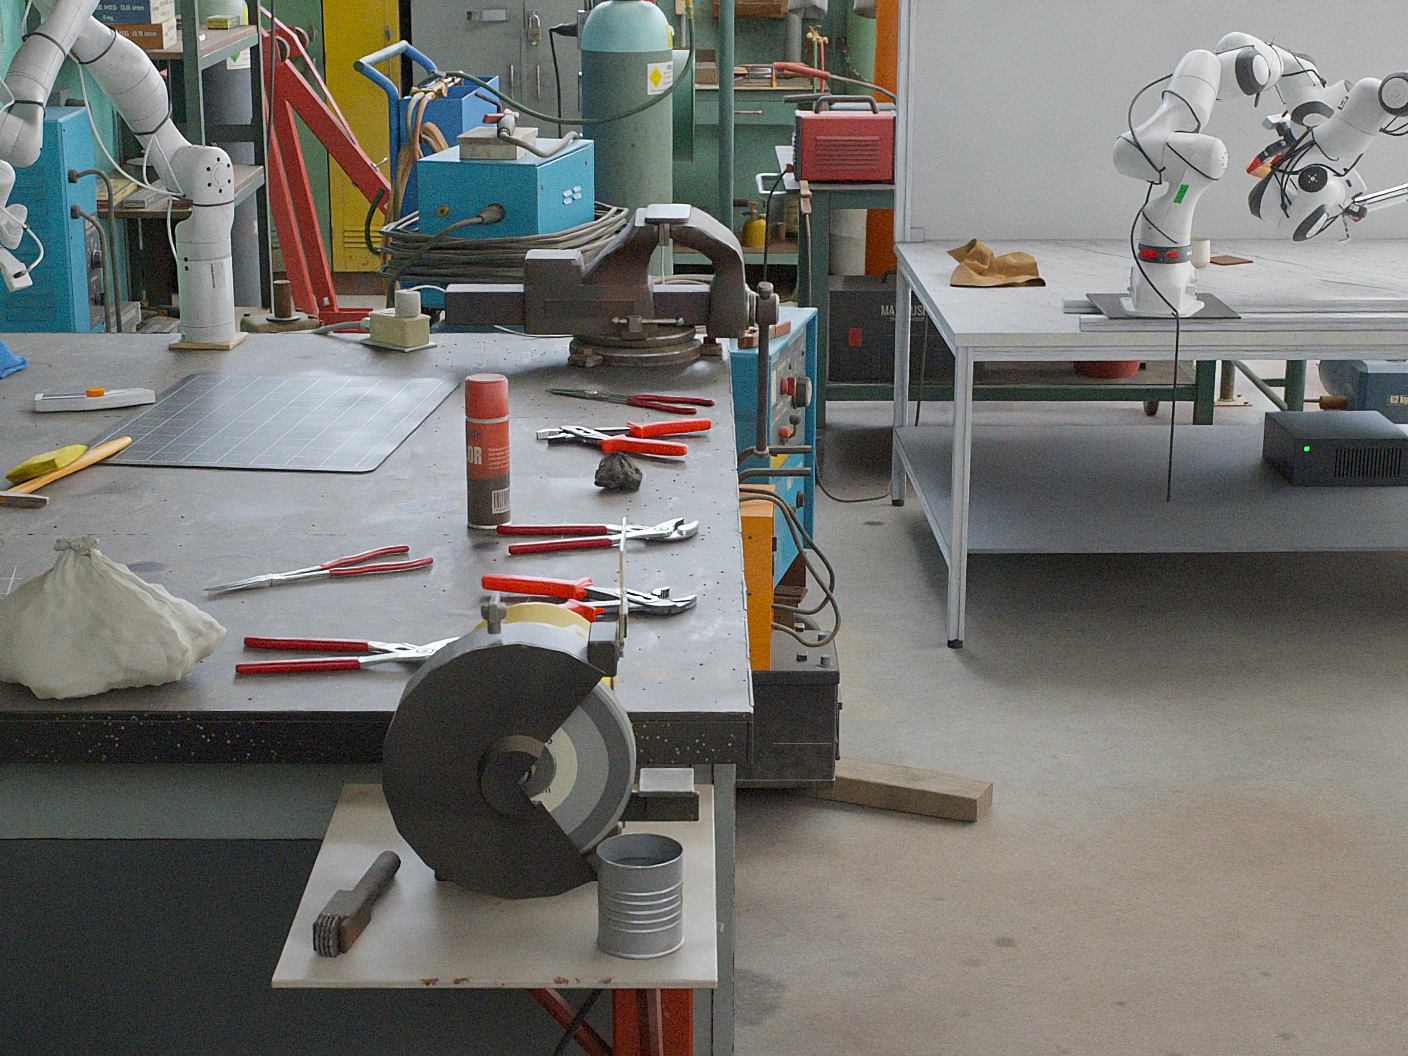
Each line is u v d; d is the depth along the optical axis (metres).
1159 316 5.429
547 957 2.079
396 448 3.528
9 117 3.709
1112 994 3.968
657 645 2.677
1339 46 6.580
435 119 5.801
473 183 4.925
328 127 8.189
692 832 2.341
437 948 2.096
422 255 4.875
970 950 4.124
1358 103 5.686
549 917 2.156
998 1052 3.778
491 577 2.847
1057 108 6.604
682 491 3.304
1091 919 4.243
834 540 6.521
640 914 2.064
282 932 2.680
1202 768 4.931
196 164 4.125
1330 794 4.799
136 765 2.626
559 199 5.045
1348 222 6.711
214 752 2.483
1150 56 6.573
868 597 6.034
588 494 3.288
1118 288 5.977
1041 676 5.469
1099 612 5.921
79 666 2.481
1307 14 6.554
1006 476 6.261
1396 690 5.384
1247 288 5.981
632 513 3.196
